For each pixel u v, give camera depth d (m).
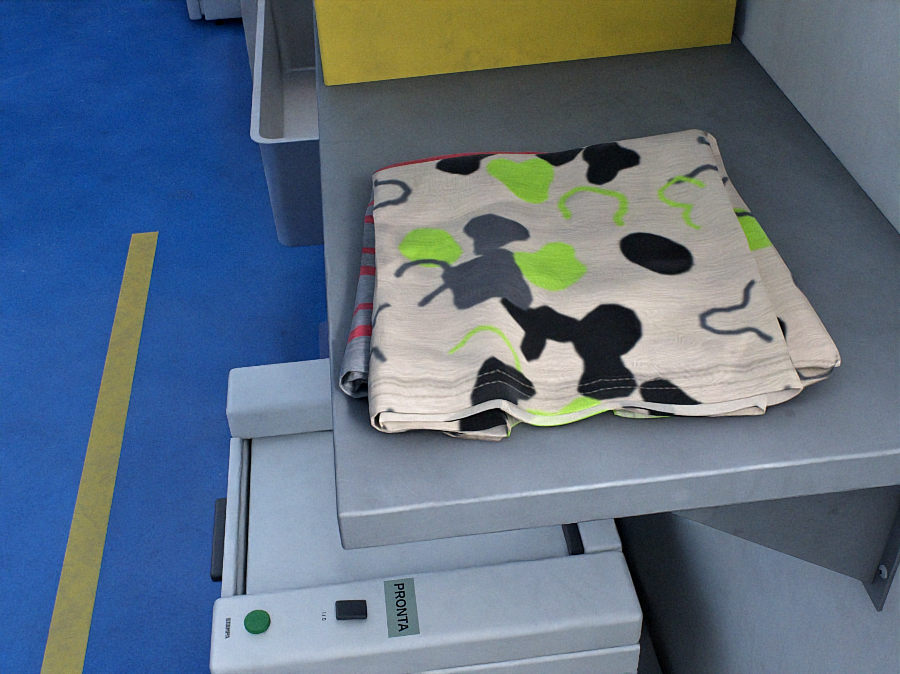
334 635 0.866
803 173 0.599
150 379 2.663
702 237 0.513
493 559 0.977
